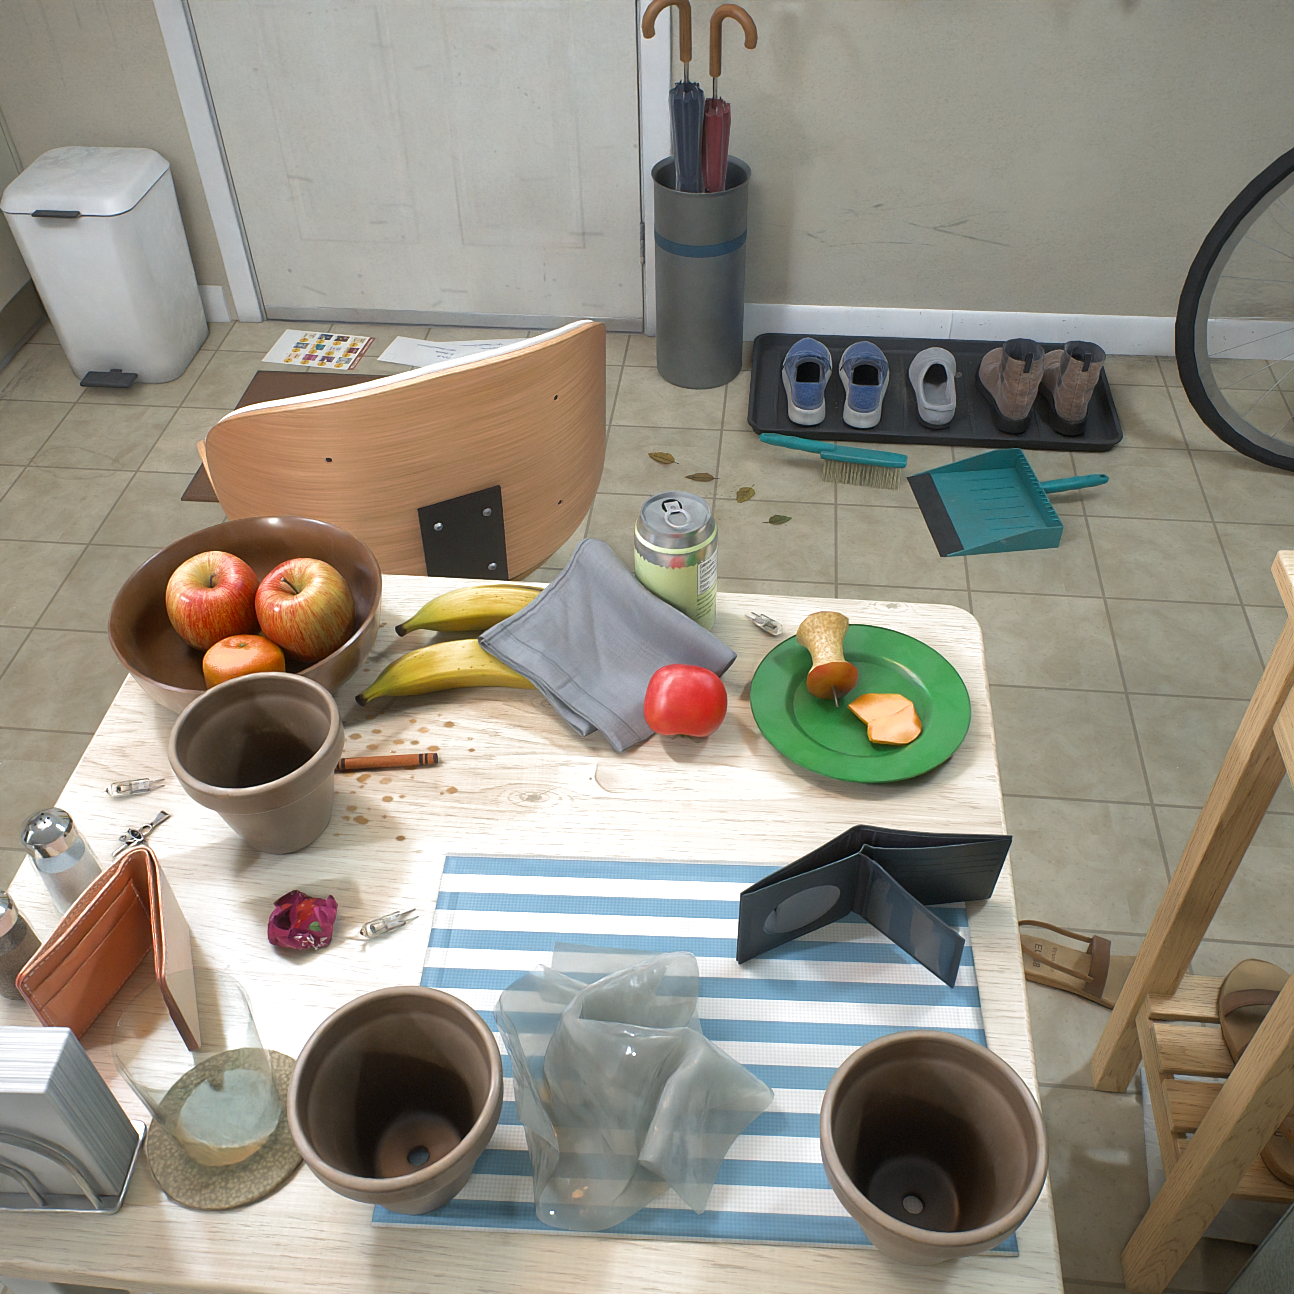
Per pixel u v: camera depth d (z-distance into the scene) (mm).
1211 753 1930
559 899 873
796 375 2576
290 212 2744
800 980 824
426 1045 730
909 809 926
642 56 2430
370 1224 719
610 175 2612
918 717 975
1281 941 1691
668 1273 697
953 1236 610
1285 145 2431
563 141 2573
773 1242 706
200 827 928
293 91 2558
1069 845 1812
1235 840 1202
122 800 948
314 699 896
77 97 2617
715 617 1055
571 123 2543
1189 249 2591
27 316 2894
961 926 851
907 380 2689
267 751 929
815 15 2359
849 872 823
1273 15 2279
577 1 2386
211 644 1012
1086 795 1877
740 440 2551
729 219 2442
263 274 2854
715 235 2450
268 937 843
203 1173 738
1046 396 2609
